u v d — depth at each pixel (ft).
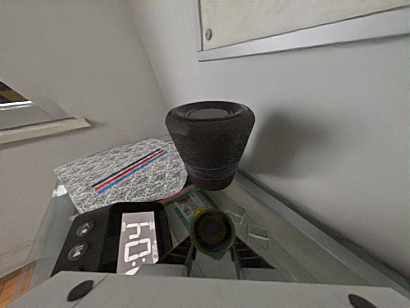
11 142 0.906
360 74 0.230
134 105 1.184
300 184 0.502
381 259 0.414
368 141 0.273
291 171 0.499
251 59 0.367
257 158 0.625
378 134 0.256
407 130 0.225
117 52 0.872
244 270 0.177
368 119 0.254
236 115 0.240
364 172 0.312
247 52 0.338
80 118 1.010
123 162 0.822
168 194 0.547
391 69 0.203
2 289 1.970
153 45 0.788
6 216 1.278
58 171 0.788
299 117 0.356
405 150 0.240
